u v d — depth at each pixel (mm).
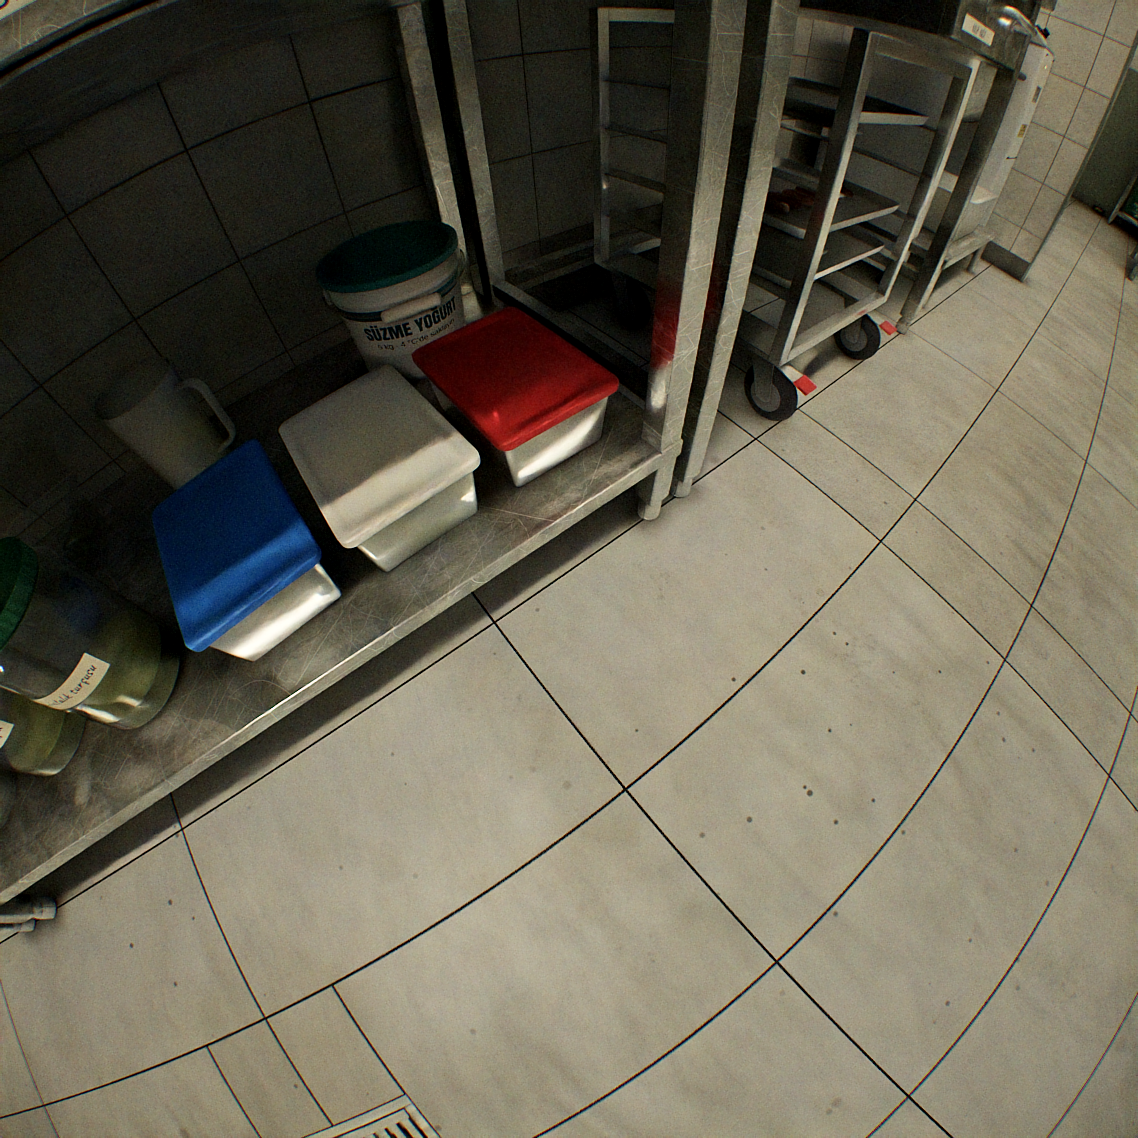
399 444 519
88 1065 295
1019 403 916
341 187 645
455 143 699
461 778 580
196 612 416
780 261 737
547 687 642
